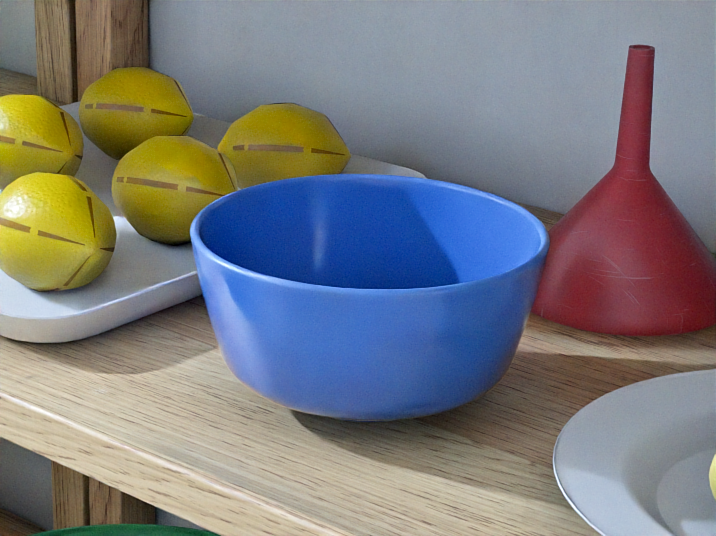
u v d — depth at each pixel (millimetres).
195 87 1156
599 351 802
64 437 720
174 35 1156
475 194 776
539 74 981
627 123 836
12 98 969
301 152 951
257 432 712
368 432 715
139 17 1157
